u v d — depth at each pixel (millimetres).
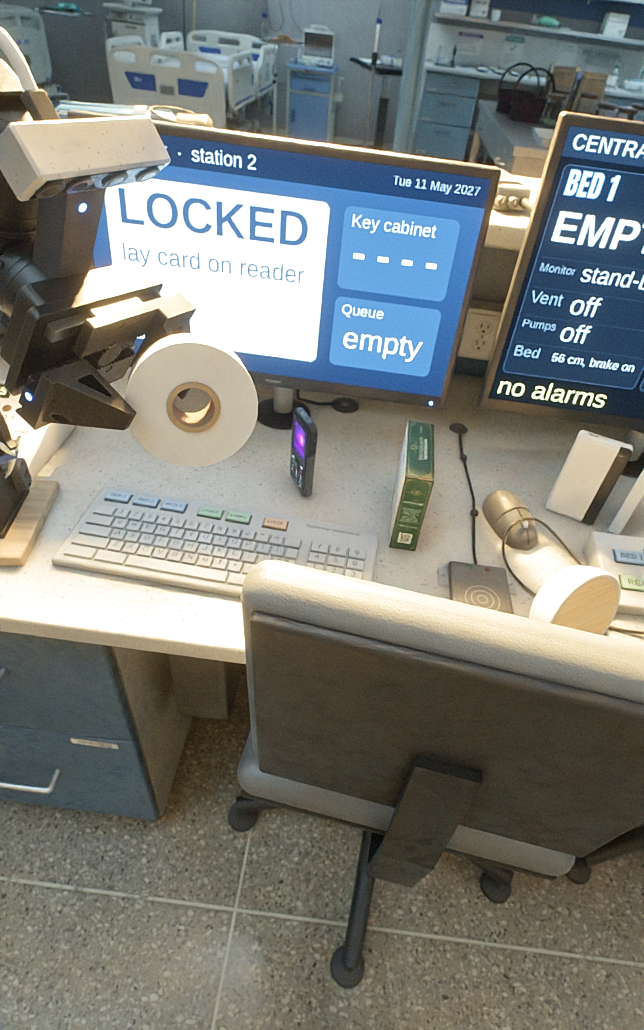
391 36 5973
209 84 4428
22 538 717
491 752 478
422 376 824
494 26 5847
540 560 805
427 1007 998
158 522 762
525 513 827
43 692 808
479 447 1000
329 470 908
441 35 5927
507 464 971
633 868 1199
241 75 4721
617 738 415
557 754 454
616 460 791
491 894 1122
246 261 750
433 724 465
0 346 1090
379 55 6086
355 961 971
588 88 3236
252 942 1041
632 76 6011
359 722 493
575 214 683
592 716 400
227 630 665
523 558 804
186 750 1286
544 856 720
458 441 1008
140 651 858
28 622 648
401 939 1067
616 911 1137
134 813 1099
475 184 678
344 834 1190
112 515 767
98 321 334
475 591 730
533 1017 1003
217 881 1105
